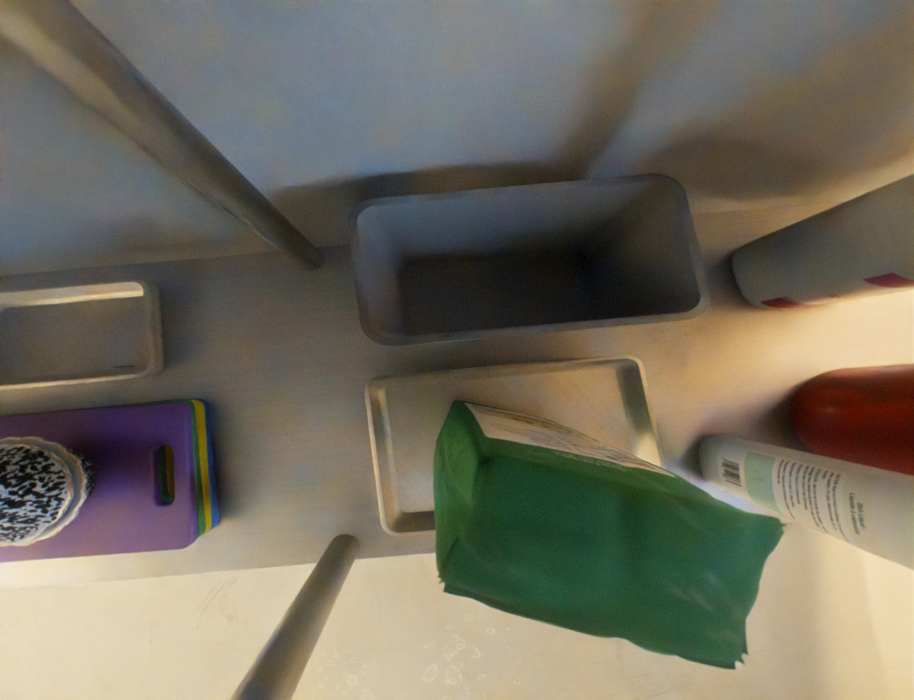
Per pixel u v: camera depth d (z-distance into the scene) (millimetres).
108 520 332
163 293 397
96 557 366
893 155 353
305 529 367
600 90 233
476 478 125
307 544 365
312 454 376
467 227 316
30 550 330
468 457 146
